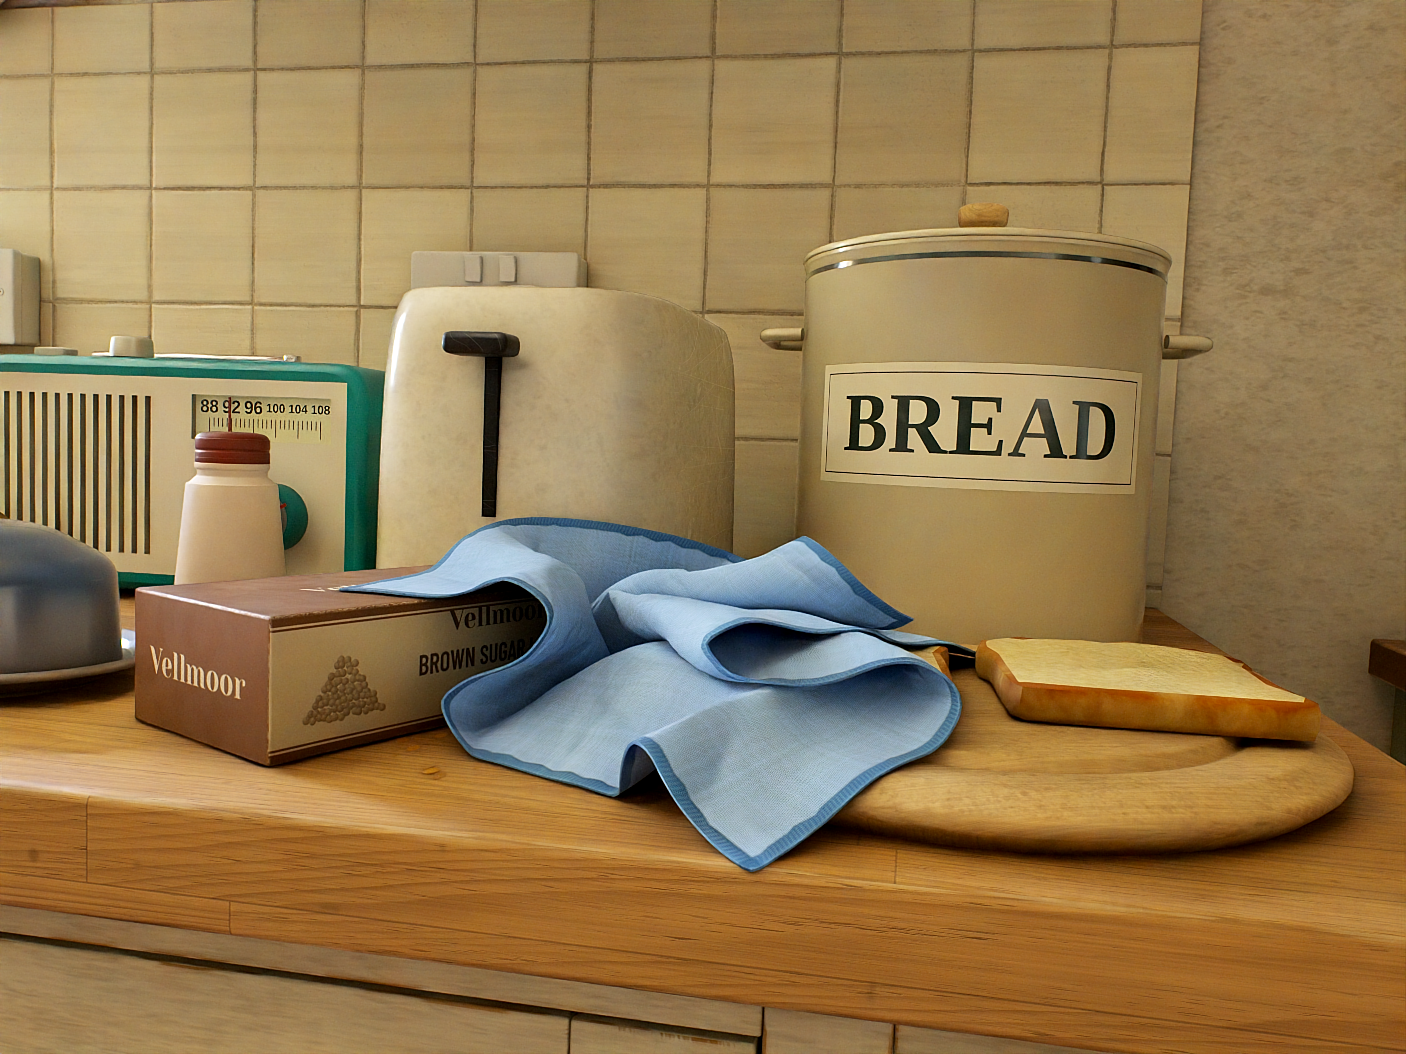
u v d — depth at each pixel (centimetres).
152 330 99.7
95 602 45.7
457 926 30.9
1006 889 28.3
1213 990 27.2
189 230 98.4
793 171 88.1
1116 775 33.0
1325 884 29.5
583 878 30.1
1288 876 29.9
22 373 69.5
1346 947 26.5
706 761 32.2
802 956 29.0
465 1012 35.4
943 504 59.6
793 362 89.1
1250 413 83.7
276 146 96.3
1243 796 32.0
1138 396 61.3
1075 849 30.5
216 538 58.0
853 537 62.7
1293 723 36.6
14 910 38.4
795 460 89.5
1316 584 83.6
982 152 85.3
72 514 70.1
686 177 89.8
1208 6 82.5
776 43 87.8
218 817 32.1
